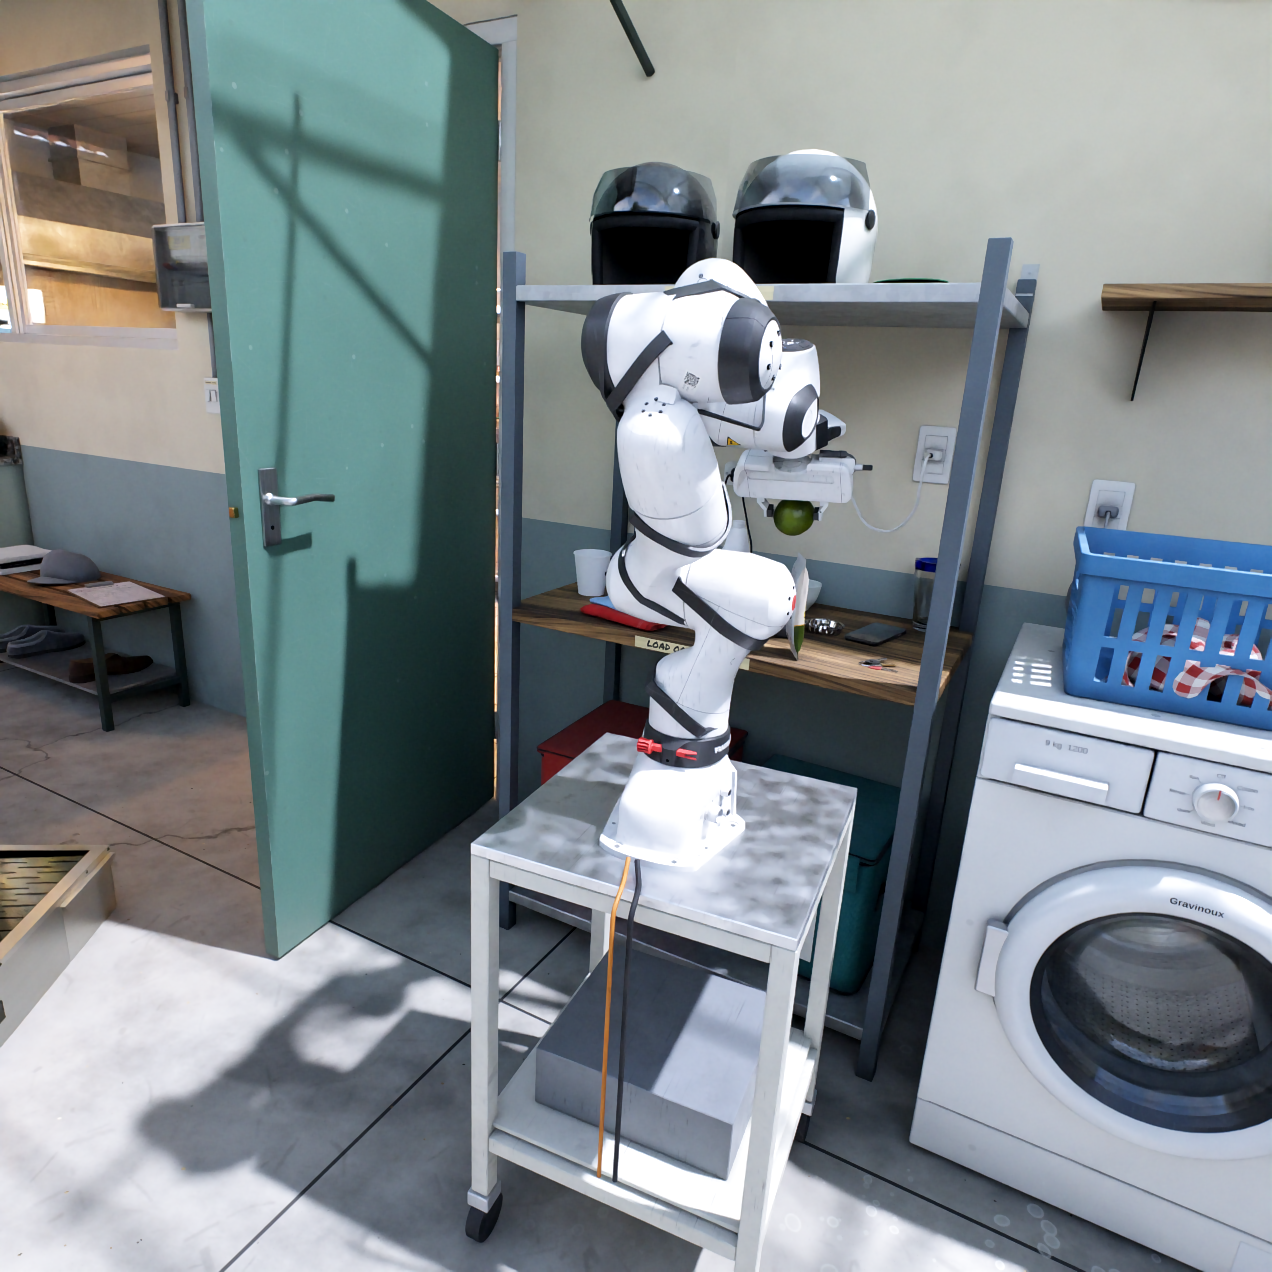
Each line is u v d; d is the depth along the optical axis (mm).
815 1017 1424
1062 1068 1284
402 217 1856
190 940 1932
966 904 1338
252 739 1737
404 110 1809
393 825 2188
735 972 1757
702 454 899
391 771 2143
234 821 2442
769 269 1655
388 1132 1473
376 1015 1738
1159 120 1486
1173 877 1158
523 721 2508
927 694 1412
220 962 1867
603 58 1938
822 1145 1493
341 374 1765
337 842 1995
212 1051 1625
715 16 1801
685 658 1109
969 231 1664
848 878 1629
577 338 2133
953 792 1934
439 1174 1401
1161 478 1604
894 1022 1795
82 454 3282
